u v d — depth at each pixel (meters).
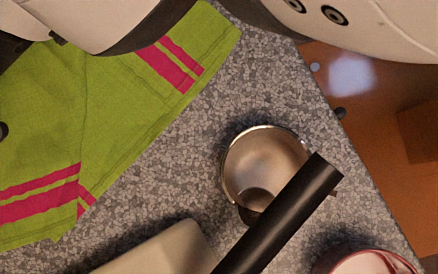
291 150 0.726
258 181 0.730
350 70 1.606
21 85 0.730
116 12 0.404
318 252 0.729
